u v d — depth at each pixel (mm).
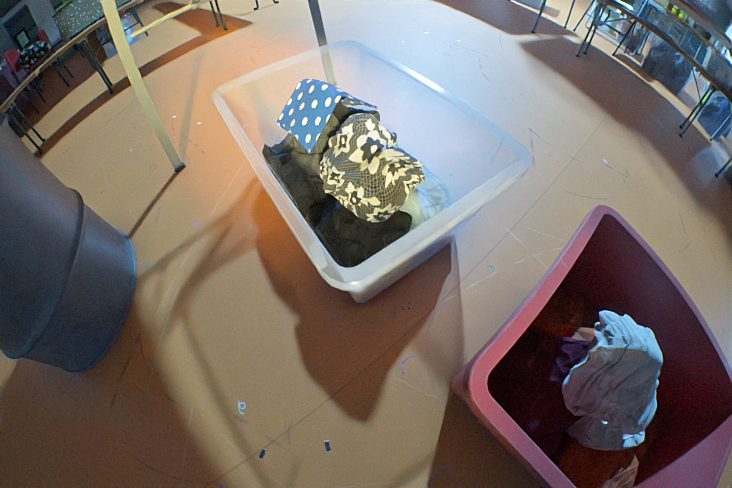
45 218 330
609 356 242
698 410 253
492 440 436
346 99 598
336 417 469
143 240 659
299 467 423
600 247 380
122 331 537
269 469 419
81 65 1872
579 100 977
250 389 491
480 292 578
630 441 278
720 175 837
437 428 454
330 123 534
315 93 510
